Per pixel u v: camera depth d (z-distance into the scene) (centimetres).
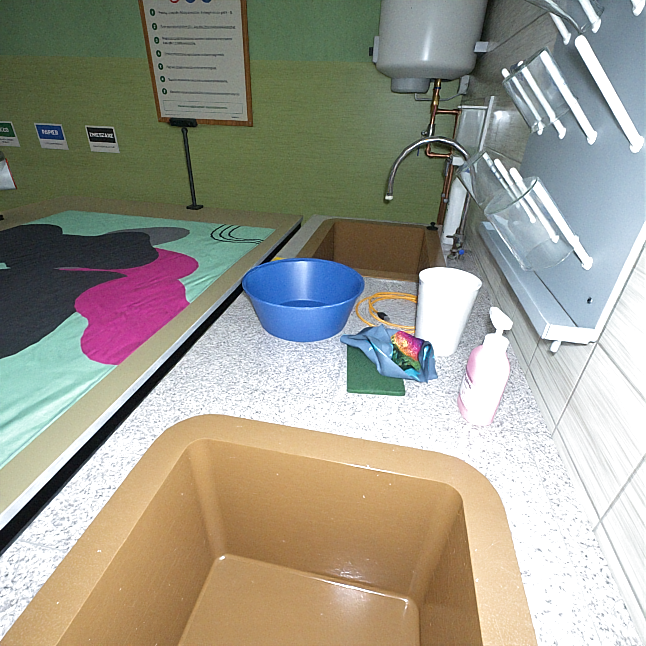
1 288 100.1
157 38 216.7
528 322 70.9
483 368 53.4
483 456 52.7
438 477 48.7
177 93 229.2
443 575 49.4
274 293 89.2
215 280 109.4
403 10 143.7
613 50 49.1
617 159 45.0
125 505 44.0
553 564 40.3
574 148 56.6
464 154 107.7
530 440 55.6
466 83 182.9
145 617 46.1
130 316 89.5
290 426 55.6
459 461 51.1
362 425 57.1
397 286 102.4
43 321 86.2
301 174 239.8
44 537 41.1
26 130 261.9
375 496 52.0
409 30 145.1
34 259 118.7
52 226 149.4
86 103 244.6
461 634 39.4
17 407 62.2
